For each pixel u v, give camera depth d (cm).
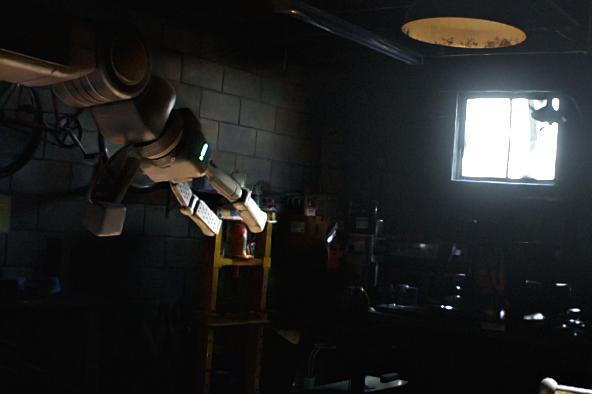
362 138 626.0
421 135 594.4
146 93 58.7
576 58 530.6
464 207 569.0
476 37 107.9
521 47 516.0
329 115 646.7
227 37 576.7
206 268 478.9
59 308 394.5
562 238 523.0
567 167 523.8
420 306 394.0
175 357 509.2
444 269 396.0
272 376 542.7
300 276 636.0
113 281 484.0
